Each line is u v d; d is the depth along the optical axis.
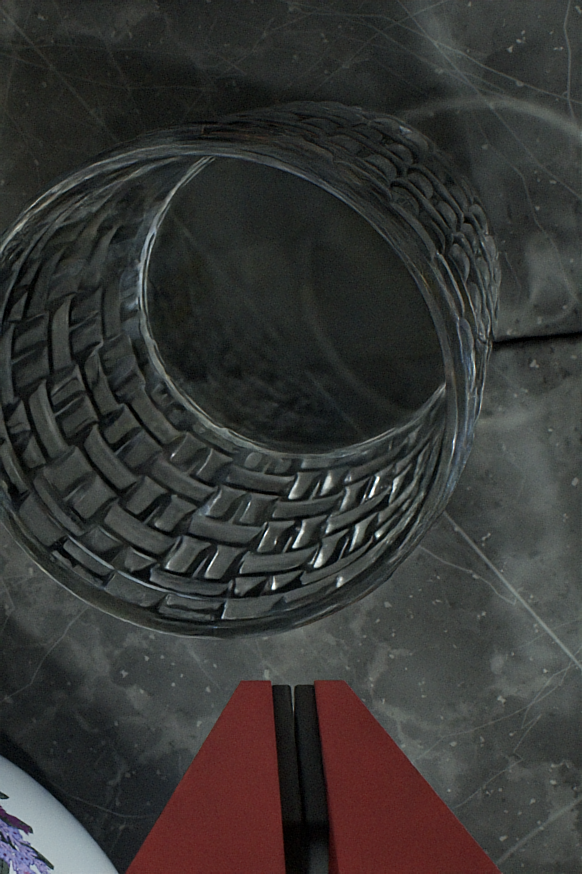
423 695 0.458
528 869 0.462
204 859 0.189
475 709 0.455
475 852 0.189
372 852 0.189
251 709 0.224
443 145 0.424
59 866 0.425
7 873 0.413
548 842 0.459
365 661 0.459
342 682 0.231
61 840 0.433
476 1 0.414
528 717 0.453
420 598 0.452
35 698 0.484
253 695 0.228
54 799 0.451
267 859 0.189
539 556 0.442
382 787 0.203
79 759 0.485
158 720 0.477
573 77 0.413
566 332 0.428
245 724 0.220
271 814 0.198
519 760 0.456
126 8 0.434
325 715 0.222
